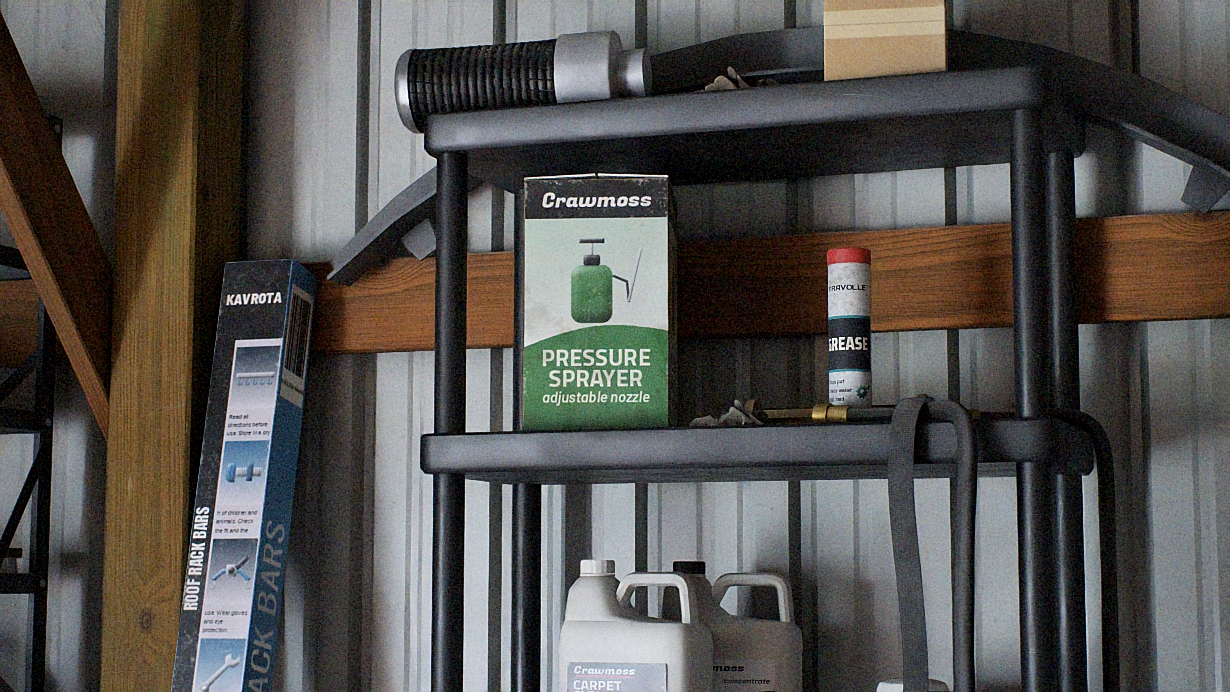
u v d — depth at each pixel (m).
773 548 2.978
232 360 3.132
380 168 3.255
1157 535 2.803
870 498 2.940
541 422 2.742
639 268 2.755
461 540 2.753
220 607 3.013
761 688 2.780
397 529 3.178
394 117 3.257
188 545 3.103
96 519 3.367
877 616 2.917
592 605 2.708
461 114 2.786
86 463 3.375
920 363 2.936
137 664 3.099
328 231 3.274
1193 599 2.778
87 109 3.448
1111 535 2.580
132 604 3.113
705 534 3.017
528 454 2.701
